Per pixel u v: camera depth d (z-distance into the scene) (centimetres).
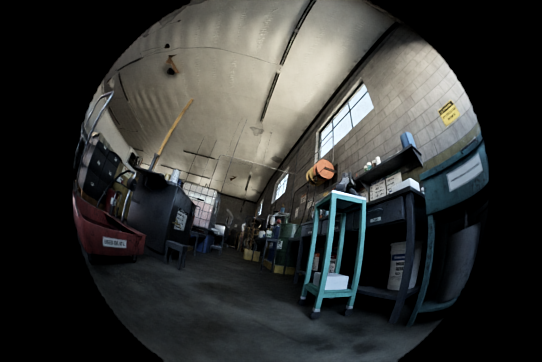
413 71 113.7
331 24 181.9
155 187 140.7
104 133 226.5
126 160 440.4
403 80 142.1
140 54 178.8
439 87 73.4
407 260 65.9
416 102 125.6
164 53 242.0
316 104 456.8
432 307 28.4
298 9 153.8
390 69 167.0
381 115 201.4
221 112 558.6
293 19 189.1
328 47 252.9
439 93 78.1
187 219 202.5
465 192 33.2
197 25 177.1
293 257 305.0
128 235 66.3
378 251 160.0
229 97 478.6
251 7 149.3
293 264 300.5
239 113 556.6
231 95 469.7
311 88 400.8
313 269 202.6
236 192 1523.0
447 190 47.8
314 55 288.8
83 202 33.8
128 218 118.3
